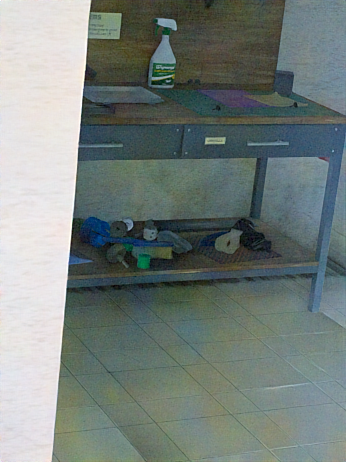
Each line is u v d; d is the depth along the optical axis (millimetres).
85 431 4041
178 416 4211
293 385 4548
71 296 5168
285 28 5493
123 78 5233
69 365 4516
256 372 4621
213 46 5356
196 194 5577
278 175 5722
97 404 4238
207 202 5614
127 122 4616
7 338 2092
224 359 4706
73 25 1963
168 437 4059
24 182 2014
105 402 4258
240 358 4730
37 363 2130
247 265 5062
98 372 4483
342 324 5171
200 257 5099
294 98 5243
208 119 4750
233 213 5688
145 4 5167
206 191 5593
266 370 4648
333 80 5679
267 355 4783
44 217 2049
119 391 4351
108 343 4741
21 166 2003
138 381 4444
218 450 4008
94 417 4142
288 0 5455
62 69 1979
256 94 5244
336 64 5659
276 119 4872
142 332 4877
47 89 1980
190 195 5566
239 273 5051
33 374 2134
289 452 4044
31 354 2120
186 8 5248
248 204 5706
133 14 5160
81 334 4798
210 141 4784
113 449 3944
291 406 4374
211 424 4179
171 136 4710
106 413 4181
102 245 5120
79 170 5307
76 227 5249
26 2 1921
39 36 1946
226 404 4337
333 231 5920
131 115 4651
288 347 4880
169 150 4725
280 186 5745
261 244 5250
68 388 4333
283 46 5518
